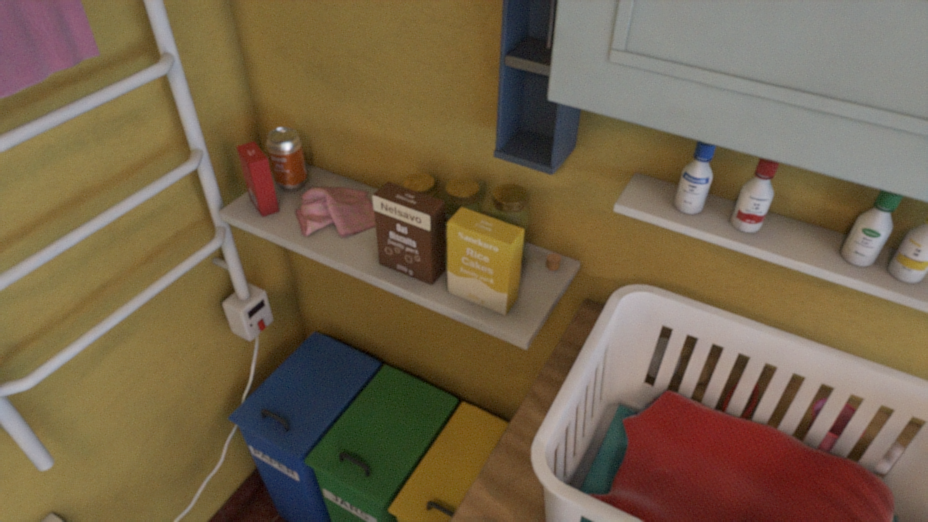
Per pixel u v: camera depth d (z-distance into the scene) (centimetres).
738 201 86.3
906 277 79.8
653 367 101.7
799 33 47.6
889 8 44.0
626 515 64.4
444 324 146.0
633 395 99.7
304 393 153.9
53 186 102.4
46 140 98.9
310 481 151.3
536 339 133.0
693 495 86.2
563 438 77.4
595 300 118.2
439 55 103.7
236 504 178.7
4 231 98.0
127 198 104.5
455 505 133.3
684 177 87.6
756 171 82.9
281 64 123.0
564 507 69.9
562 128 91.5
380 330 161.0
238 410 150.0
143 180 116.9
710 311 85.9
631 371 97.1
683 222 88.9
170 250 128.0
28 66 82.8
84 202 108.1
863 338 95.6
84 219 109.1
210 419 157.3
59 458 121.5
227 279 145.6
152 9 99.5
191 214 129.7
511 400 150.4
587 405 86.4
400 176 124.8
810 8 46.3
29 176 98.5
